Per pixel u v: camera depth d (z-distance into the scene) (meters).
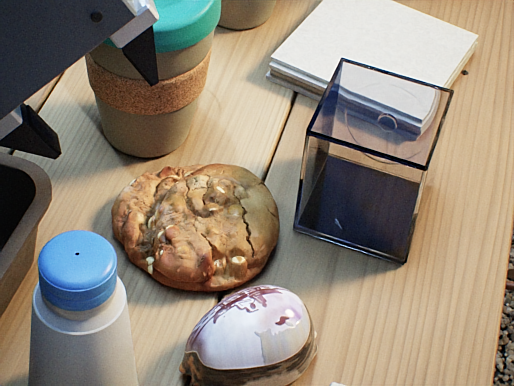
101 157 0.749
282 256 0.698
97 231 0.700
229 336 0.602
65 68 0.572
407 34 0.848
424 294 0.684
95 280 0.524
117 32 0.582
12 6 0.542
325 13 0.859
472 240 0.721
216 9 0.693
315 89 0.810
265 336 0.602
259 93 0.811
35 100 0.786
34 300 0.548
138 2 0.583
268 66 0.835
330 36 0.838
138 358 0.632
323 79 0.800
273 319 0.606
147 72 0.608
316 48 0.826
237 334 0.602
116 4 0.558
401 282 0.690
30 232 0.619
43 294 0.535
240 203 0.687
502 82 0.845
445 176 0.763
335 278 0.688
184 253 0.657
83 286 0.522
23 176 0.654
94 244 0.538
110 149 0.755
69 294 0.523
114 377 0.562
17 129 0.605
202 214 0.676
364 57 0.823
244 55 0.843
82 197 0.721
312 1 0.902
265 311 0.607
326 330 0.658
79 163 0.743
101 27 0.563
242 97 0.806
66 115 0.777
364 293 0.681
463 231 0.726
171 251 0.660
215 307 0.620
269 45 0.854
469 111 0.816
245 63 0.836
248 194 0.694
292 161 0.762
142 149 0.742
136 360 0.631
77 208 0.713
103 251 0.536
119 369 0.563
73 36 0.562
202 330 0.610
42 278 0.527
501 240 0.723
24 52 0.559
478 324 0.670
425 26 0.858
